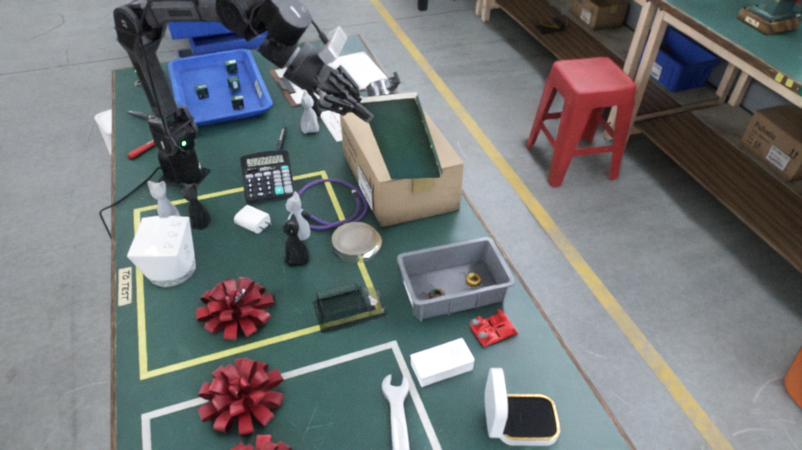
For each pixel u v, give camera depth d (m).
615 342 1.991
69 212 2.415
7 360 1.898
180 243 1.120
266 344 1.071
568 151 2.473
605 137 2.858
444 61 3.410
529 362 1.053
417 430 0.955
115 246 1.246
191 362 1.040
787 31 2.066
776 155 2.462
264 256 1.231
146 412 0.969
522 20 3.543
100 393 1.818
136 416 0.964
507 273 1.125
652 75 3.063
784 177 2.449
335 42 0.985
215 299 1.103
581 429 0.961
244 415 0.944
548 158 2.743
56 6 3.864
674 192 2.578
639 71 2.526
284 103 1.666
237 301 1.067
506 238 2.349
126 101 1.659
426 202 1.290
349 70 1.802
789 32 2.061
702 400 1.837
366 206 1.340
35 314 2.034
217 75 1.770
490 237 1.285
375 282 1.184
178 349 1.060
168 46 3.485
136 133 1.547
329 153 1.498
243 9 0.963
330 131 1.569
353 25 3.735
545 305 2.103
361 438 0.943
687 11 2.175
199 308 1.090
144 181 1.395
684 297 2.141
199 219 1.268
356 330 1.097
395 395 0.984
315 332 1.092
